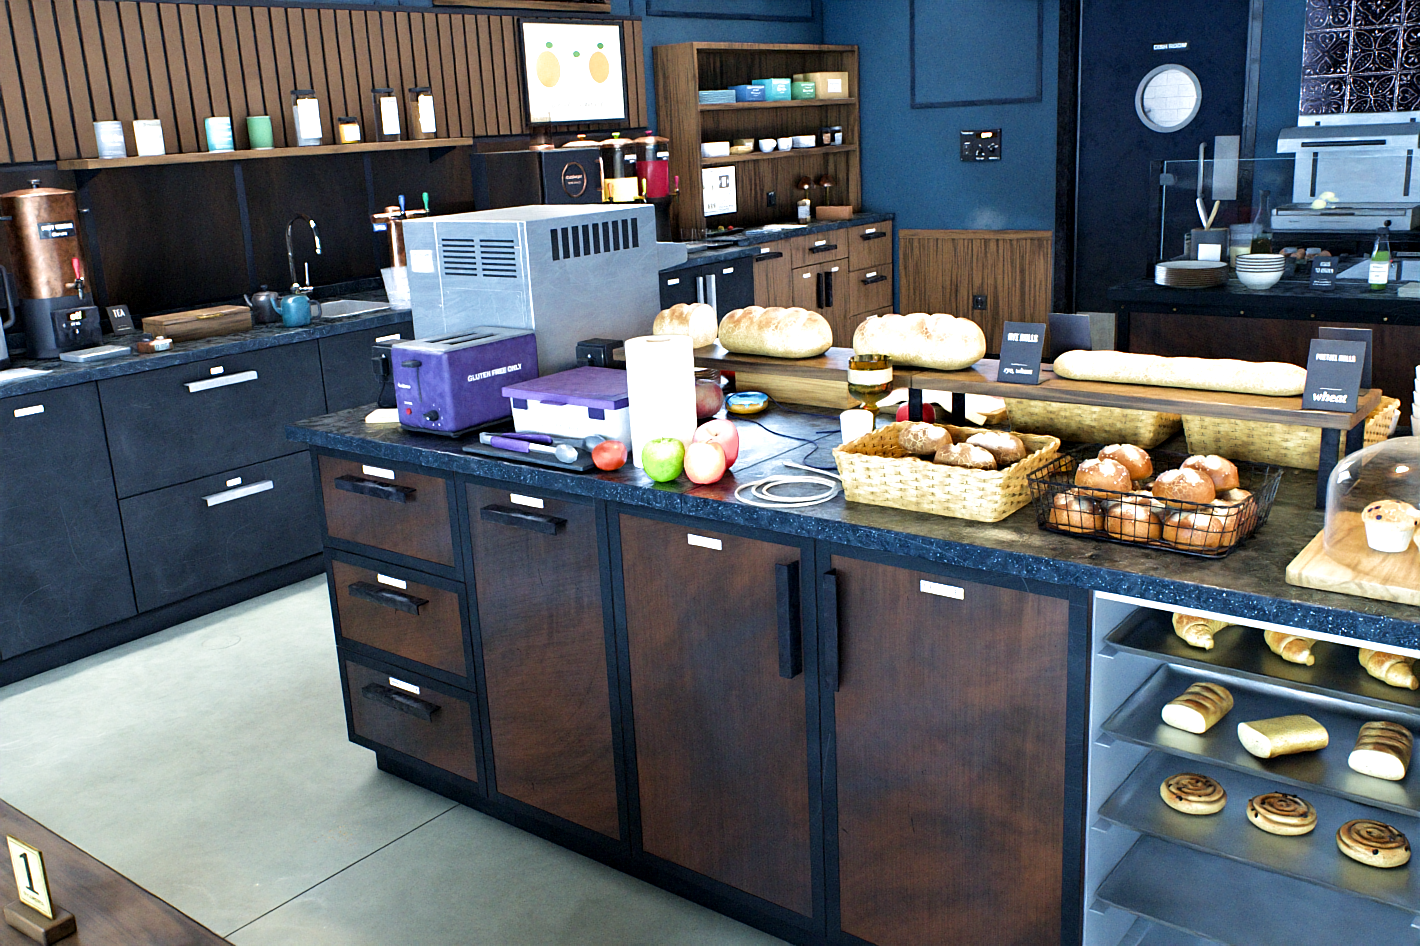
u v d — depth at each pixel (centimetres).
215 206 480.8
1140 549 180.5
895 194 772.1
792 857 227.8
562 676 255.5
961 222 749.5
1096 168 700.7
